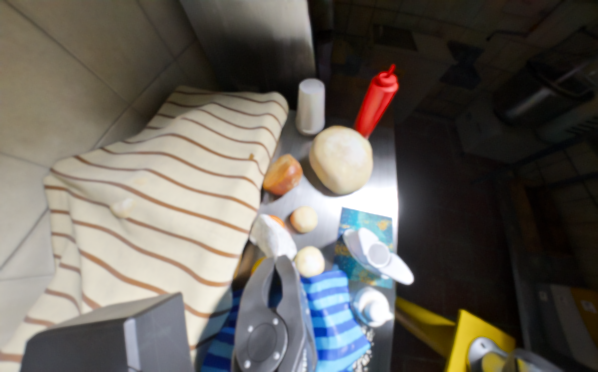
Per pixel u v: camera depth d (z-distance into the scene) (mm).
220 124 307
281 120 345
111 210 210
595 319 576
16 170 175
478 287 1003
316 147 345
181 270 208
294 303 129
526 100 859
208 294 197
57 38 182
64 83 201
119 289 182
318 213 343
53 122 200
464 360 281
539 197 1004
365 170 320
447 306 966
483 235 1146
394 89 273
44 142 195
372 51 992
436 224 1187
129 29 260
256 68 433
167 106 331
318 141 349
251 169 270
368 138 425
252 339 109
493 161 1430
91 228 213
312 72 411
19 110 168
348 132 347
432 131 1568
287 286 145
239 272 297
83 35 205
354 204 351
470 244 1122
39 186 199
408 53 914
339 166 316
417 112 1677
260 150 288
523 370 204
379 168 387
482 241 1128
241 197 250
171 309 50
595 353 564
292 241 309
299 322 114
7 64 155
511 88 923
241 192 251
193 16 330
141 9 267
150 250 214
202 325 187
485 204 1250
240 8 305
